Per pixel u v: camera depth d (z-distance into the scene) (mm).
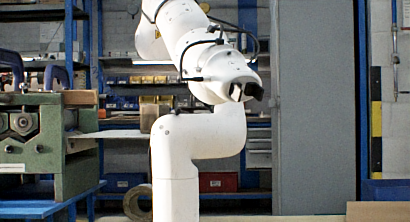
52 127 1386
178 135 1229
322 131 4137
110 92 7156
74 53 6630
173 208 1227
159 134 1233
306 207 4144
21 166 1389
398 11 4033
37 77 6987
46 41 7224
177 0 1202
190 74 1098
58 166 1386
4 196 1490
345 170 4132
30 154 1388
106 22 7233
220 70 1035
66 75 1849
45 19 5121
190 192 1237
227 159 7185
